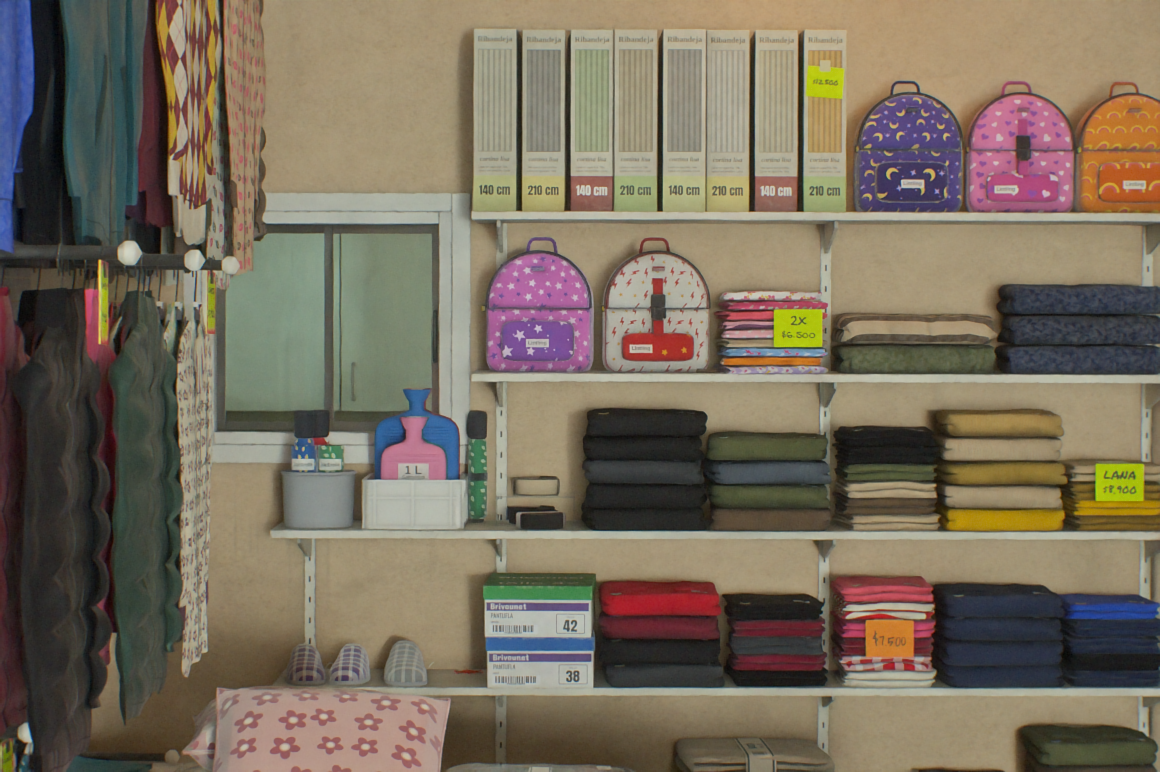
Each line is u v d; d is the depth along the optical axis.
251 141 5.586
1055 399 6.893
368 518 6.589
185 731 6.916
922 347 6.581
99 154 4.065
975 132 6.638
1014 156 6.638
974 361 6.570
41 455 3.667
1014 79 6.871
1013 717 6.914
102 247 3.843
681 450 6.543
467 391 6.882
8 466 3.876
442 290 6.873
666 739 6.916
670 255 6.653
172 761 6.309
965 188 6.697
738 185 6.595
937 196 6.617
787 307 6.557
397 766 4.703
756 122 6.585
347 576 6.905
